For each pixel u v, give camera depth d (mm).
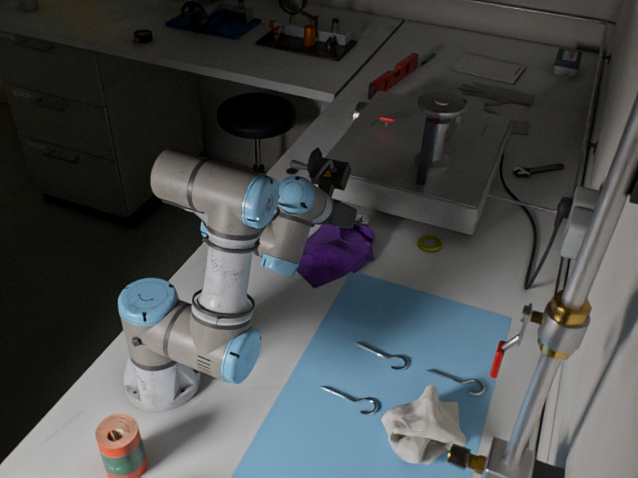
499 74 2136
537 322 592
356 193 1459
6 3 2540
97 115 2500
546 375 620
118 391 1086
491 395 1102
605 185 493
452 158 1519
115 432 927
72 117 2561
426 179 1444
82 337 2362
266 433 1029
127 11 2512
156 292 983
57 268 2654
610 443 551
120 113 2567
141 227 2887
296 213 1054
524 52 2310
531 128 1862
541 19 2347
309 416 1057
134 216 2855
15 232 2831
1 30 2441
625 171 475
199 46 2261
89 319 2434
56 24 2382
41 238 2804
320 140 1770
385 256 1387
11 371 2229
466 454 749
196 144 3194
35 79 2520
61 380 2205
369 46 2309
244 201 846
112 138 2569
